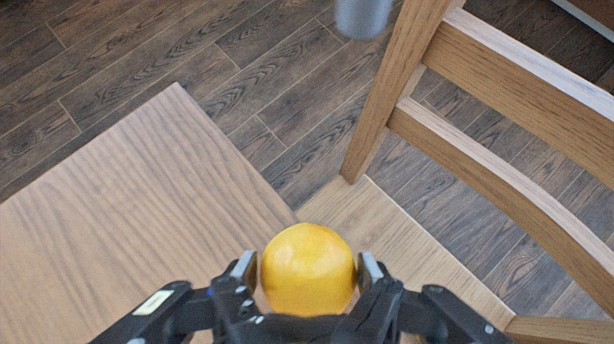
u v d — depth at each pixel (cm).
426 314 13.0
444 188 103.6
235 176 25.9
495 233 98.9
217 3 129.2
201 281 23.4
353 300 22.8
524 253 96.9
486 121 110.9
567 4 123.6
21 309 23.0
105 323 22.6
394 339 12.0
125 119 27.7
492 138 108.8
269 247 18.0
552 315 91.4
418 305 13.0
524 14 125.0
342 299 16.5
